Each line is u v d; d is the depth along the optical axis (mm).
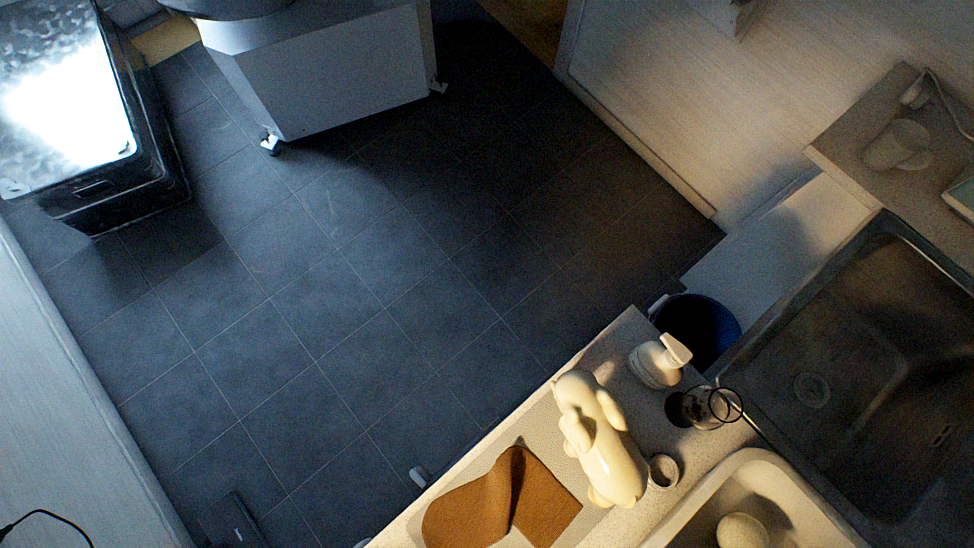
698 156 1787
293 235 1880
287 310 1782
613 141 2060
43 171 1558
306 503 1573
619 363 855
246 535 1497
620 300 1828
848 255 933
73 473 1313
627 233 1922
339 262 1848
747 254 1382
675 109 1732
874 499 862
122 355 1713
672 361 725
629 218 1942
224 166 1972
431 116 2078
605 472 667
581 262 1874
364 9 1595
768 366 1100
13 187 1526
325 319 1774
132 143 1598
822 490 792
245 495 1576
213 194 1929
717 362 1062
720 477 687
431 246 1880
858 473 945
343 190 1950
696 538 764
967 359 979
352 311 1787
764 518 776
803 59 1270
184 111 2053
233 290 1801
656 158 1962
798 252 1227
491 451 798
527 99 2120
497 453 797
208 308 1776
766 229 1264
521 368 1734
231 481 1589
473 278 1841
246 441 1630
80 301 1773
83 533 1062
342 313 1783
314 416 1662
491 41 2221
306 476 1599
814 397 1092
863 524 778
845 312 1148
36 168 1561
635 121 1941
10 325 1502
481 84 2140
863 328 1136
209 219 1893
